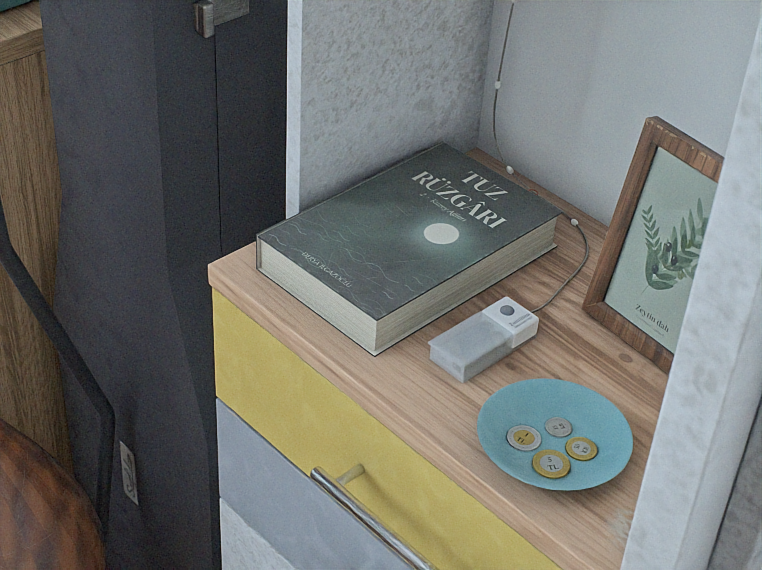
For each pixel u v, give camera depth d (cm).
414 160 123.8
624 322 110.9
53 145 152.0
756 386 35.4
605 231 123.3
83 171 137.2
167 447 150.1
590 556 93.8
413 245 113.7
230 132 130.3
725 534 39.2
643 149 105.5
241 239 139.4
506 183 121.6
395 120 121.8
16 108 145.9
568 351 110.3
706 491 36.9
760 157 30.5
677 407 35.8
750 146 30.5
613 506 97.5
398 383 106.3
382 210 117.5
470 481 99.8
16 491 139.8
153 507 160.6
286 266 113.2
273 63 129.6
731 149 31.0
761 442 36.6
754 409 36.2
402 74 119.2
